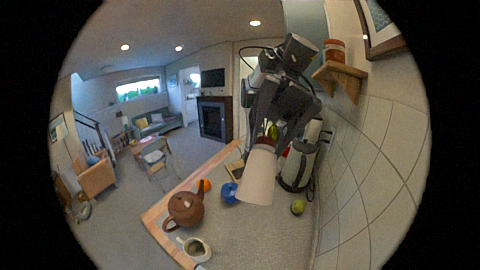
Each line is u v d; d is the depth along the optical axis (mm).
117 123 2199
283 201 445
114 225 611
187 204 306
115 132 2175
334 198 269
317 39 431
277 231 321
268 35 1571
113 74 1669
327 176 397
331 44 234
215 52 2167
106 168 1006
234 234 320
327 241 179
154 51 1677
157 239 748
